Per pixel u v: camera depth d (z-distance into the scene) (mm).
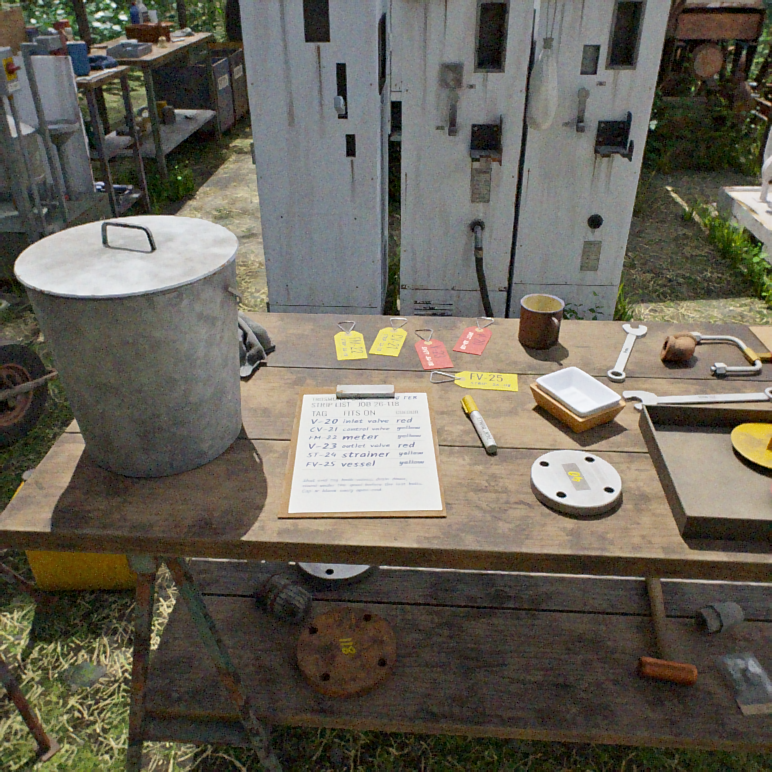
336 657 1335
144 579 1066
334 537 946
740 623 1426
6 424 2412
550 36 2520
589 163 2740
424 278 2945
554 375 1201
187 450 1042
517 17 2425
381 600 1480
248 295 3484
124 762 1509
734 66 4908
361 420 1166
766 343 1383
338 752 1520
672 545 931
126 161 5597
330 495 1009
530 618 1439
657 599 1445
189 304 926
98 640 1772
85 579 1880
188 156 5718
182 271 921
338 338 1413
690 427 1149
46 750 1527
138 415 982
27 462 2377
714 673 1330
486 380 1276
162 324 916
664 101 4927
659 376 1289
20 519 978
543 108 2560
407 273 2938
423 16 2441
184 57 5140
